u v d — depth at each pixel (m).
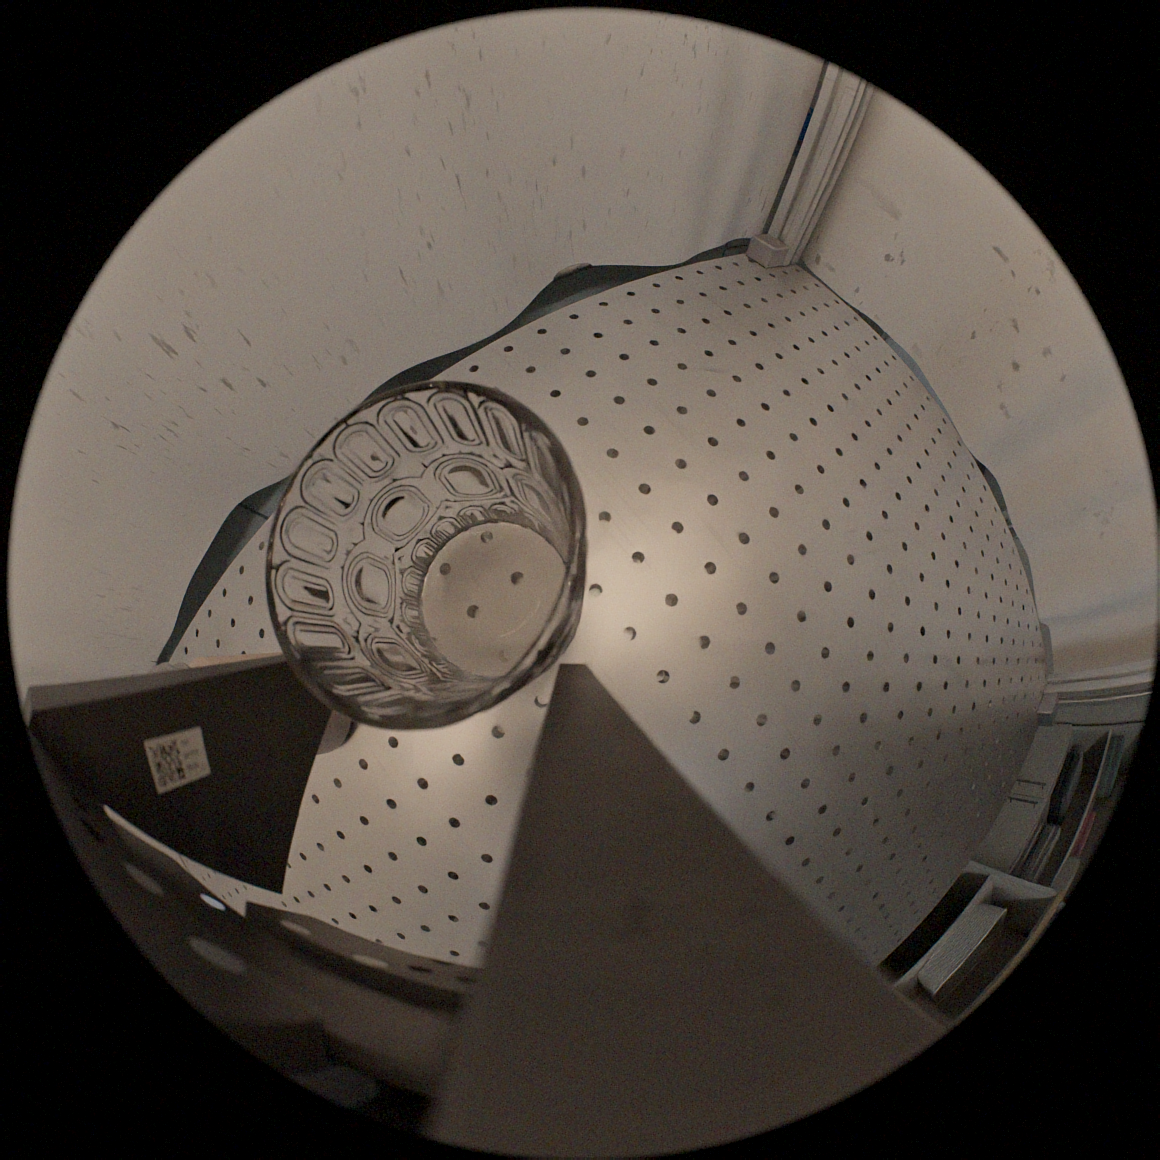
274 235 0.061
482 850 0.151
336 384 0.167
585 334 0.202
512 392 0.194
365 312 0.140
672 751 0.161
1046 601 0.157
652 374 0.197
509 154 0.093
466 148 0.073
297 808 0.061
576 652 0.169
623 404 0.192
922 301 0.156
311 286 0.103
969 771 0.152
